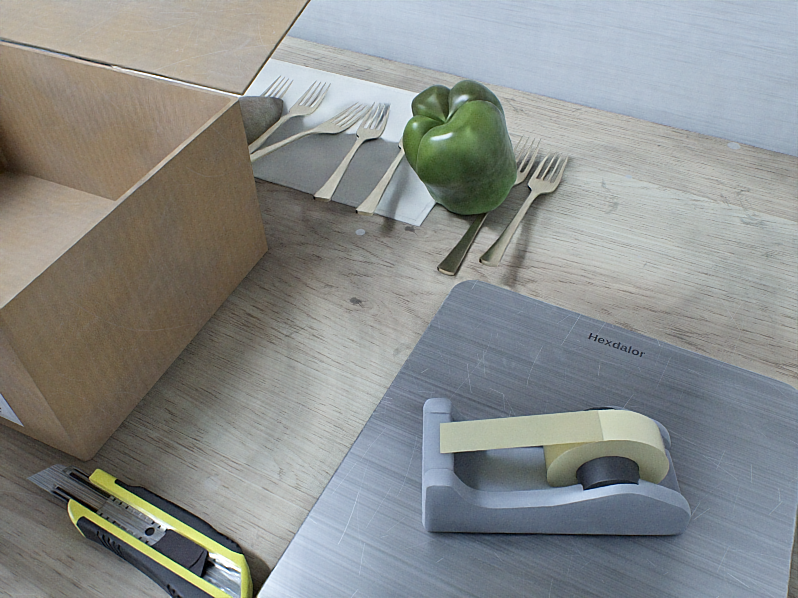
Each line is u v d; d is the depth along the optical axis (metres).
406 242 0.607
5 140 0.652
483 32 0.770
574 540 0.400
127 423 0.480
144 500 0.416
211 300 0.541
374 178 0.670
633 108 0.749
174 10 0.558
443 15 0.779
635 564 0.390
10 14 0.581
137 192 0.427
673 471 0.406
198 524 0.405
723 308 0.549
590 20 0.708
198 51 0.529
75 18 0.568
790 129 0.688
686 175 0.670
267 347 0.526
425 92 0.590
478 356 0.495
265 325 0.542
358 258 0.594
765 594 0.378
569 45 0.735
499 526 0.394
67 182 0.657
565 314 0.522
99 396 0.449
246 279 0.578
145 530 0.410
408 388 0.476
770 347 0.521
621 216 0.628
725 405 0.464
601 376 0.482
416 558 0.394
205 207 0.498
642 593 0.379
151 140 0.566
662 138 0.714
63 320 0.400
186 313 0.514
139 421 0.482
